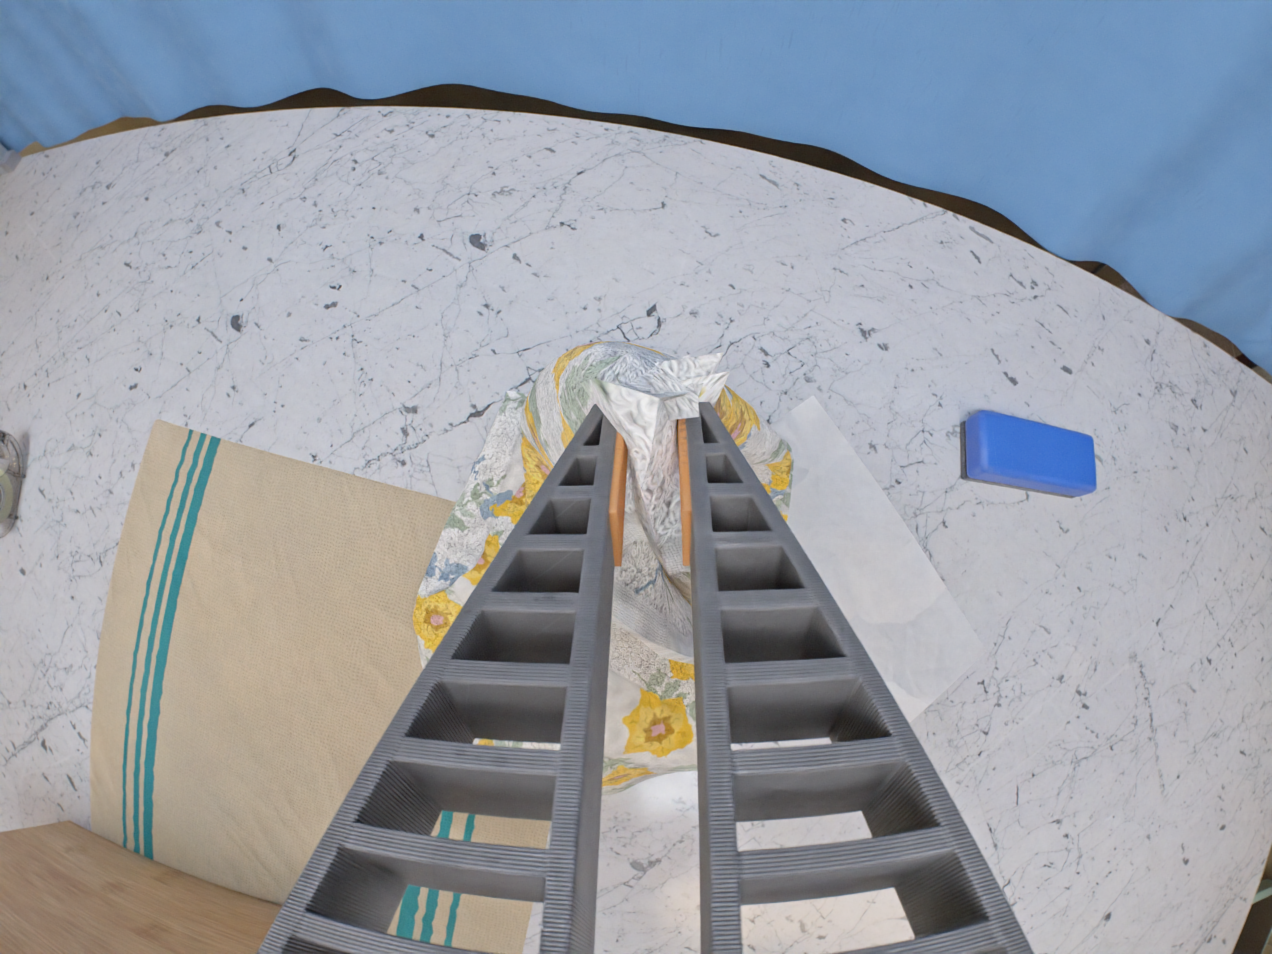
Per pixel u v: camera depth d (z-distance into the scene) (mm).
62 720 298
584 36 348
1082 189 339
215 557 336
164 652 319
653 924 297
